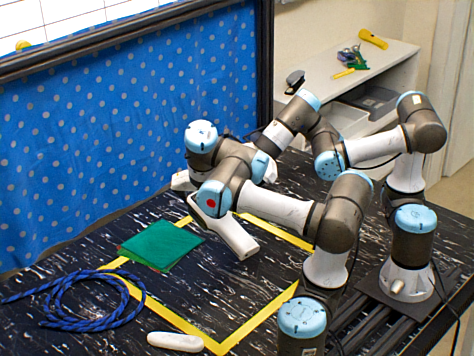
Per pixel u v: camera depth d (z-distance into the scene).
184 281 1.646
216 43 1.968
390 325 1.501
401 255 1.476
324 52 2.687
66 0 1.705
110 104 1.754
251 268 1.684
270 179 1.412
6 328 1.518
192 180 1.329
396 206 1.517
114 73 1.726
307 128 1.452
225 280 1.646
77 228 1.808
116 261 1.719
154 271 1.681
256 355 1.432
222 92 2.060
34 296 1.610
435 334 1.478
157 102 1.874
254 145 1.466
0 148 1.530
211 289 1.618
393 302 1.513
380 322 1.492
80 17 1.756
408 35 3.136
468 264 1.679
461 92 3.278
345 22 2.748
